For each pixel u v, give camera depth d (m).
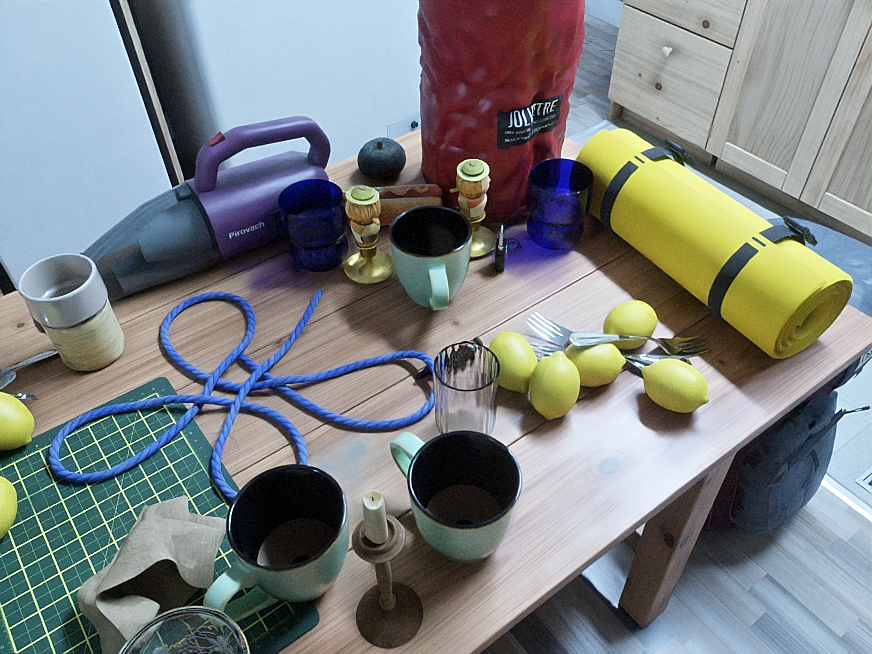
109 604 0.611
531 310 0.932
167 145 2.141
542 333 0.895
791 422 1.321
